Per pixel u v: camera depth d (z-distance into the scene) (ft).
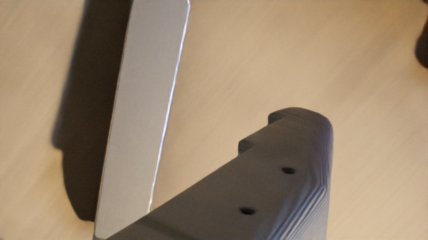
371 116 0.626
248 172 0.297
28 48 0.588
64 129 0.619
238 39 0.594
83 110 0.612
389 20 0.592
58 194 0.644
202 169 0.640
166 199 0.650
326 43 0.598
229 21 0.587
